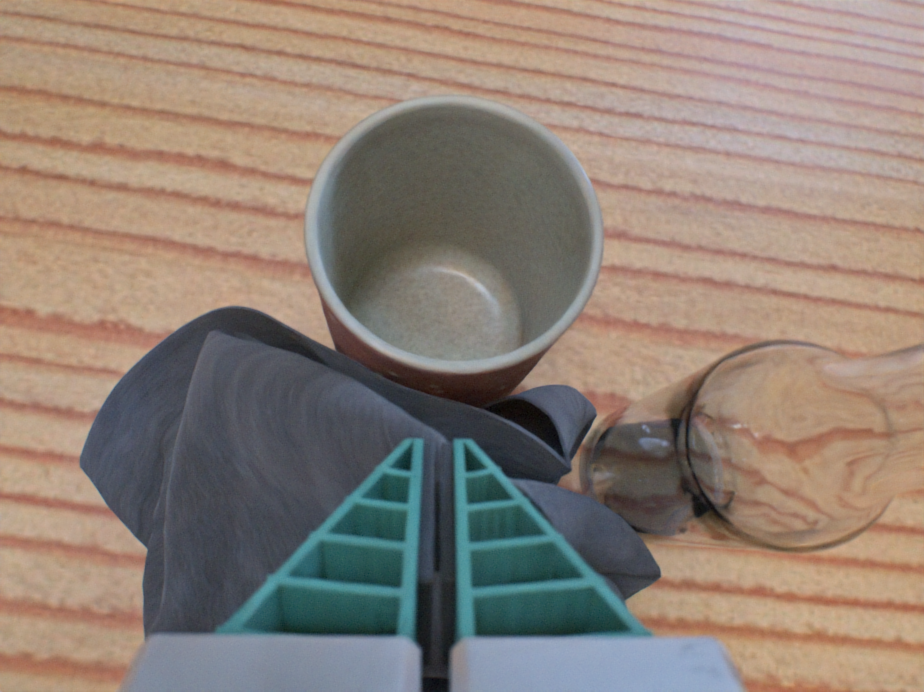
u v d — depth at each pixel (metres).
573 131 0.279
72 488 0.229
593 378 0.254
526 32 0.289
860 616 0.241
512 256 0.225
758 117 0.288
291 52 0.277
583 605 0.084
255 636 0.069
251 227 0.257
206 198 0.258
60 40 0.269
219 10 0.279
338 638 0.068
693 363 0.259
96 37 0.271
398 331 0.241
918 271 0.277
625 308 0.262
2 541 0.223
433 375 0.153
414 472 0.107
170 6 0.277
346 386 0.151
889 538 0.249
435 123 0.173
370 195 0.193
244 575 0.206
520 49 0.286
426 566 0.091
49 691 0.213
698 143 0.283
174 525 0.205
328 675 0.064
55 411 0.235
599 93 0.284
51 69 0.266
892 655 0.238
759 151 0.284
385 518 0.098
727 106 0.288
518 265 0.225
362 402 0.143
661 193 0.275
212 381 0.191
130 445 0.230
